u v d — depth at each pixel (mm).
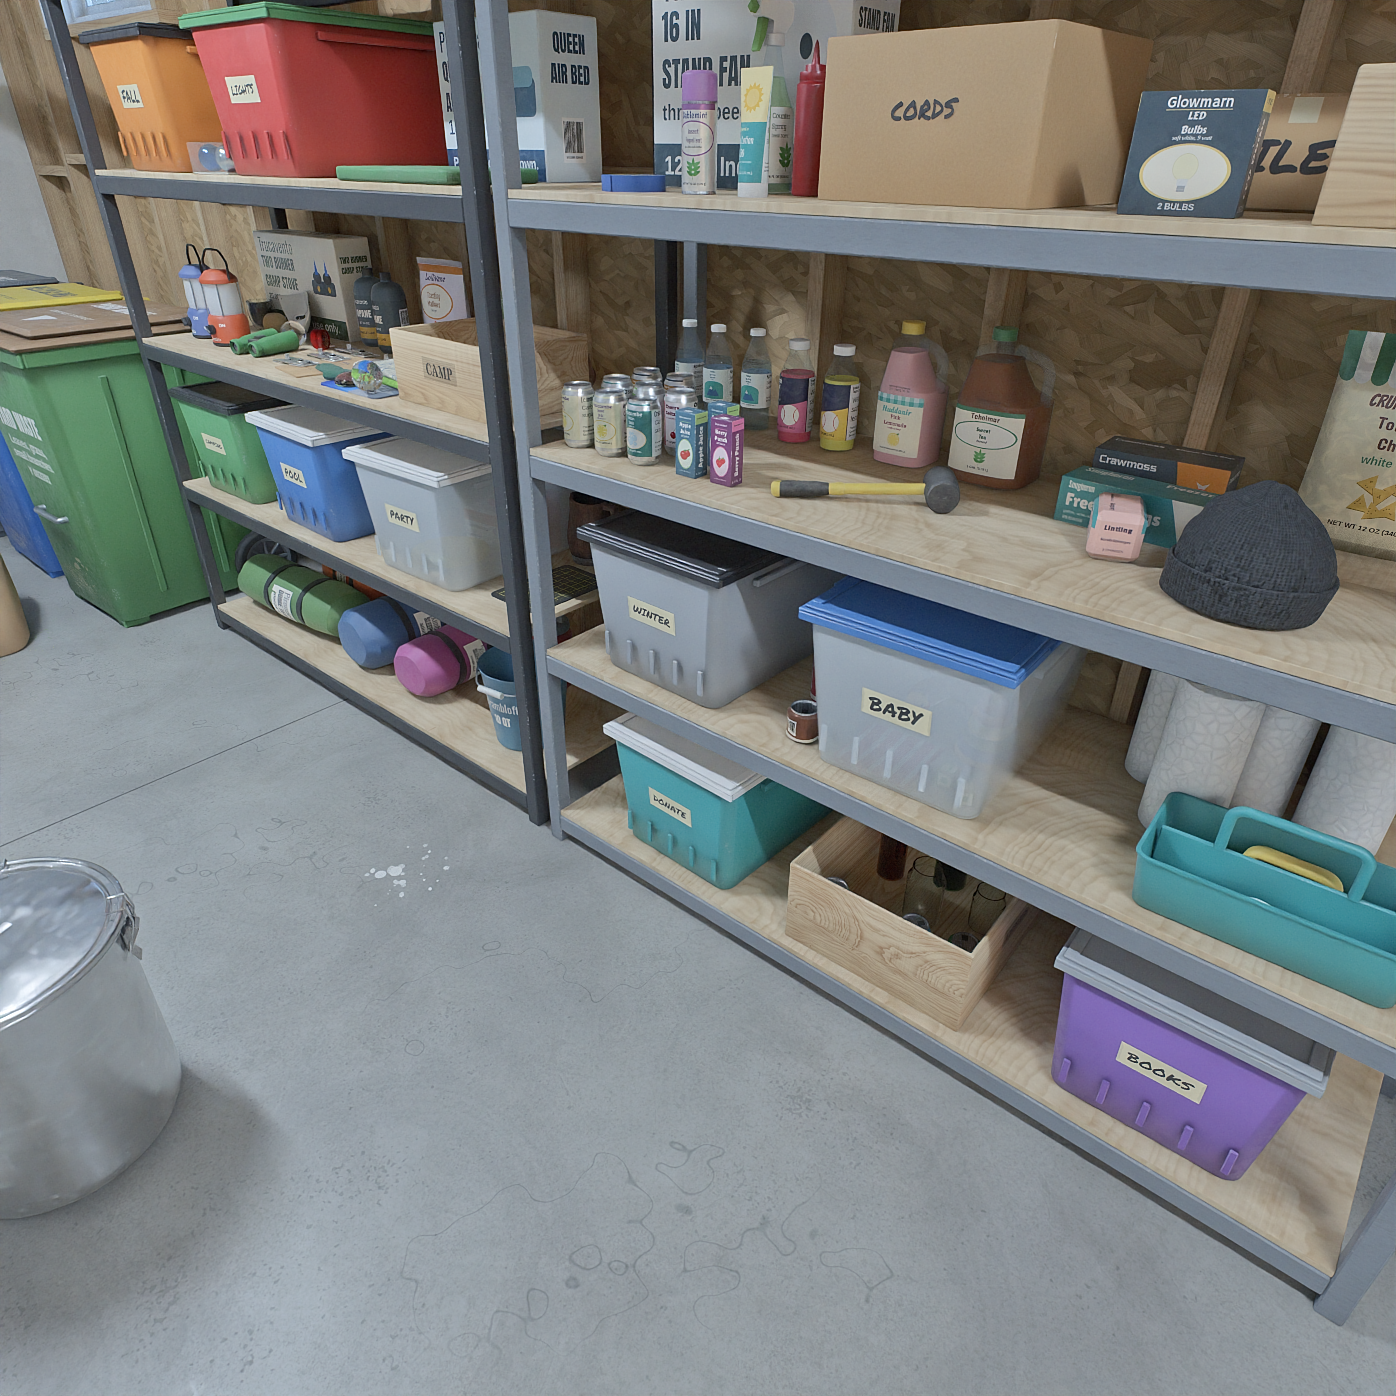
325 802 2518
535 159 1961
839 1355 1371
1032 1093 1647
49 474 3168
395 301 2642
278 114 2044
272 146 2112
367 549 2617
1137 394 1718
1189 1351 1380
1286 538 1135
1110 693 1977
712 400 2006
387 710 2772
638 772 2099
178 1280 1453
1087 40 1150
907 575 1398
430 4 2483
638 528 1889
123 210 3998
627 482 1722
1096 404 1772
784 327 2154
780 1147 1657
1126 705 1870
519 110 1940
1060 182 1226
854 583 1648
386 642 2856
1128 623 1211
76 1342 1376
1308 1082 1306
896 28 1546
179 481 3134
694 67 1646
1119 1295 1447
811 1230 1530
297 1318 1407
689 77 1430
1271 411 1591
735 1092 1753
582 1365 1356
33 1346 1371
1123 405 1741
